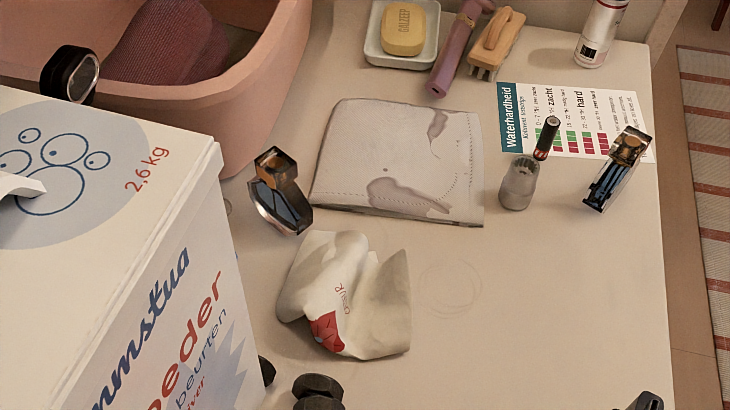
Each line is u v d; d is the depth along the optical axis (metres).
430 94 0.681
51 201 0.237
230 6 0.756
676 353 1.473
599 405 0.477
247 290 0.526
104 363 0.214
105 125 0.262
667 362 0.501
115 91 0.470
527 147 0.637
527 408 0.473
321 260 0.509
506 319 0.518
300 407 0.440
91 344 0.206
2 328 0.206
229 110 0.517
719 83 2.054
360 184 0.584
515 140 0.642
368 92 0.679
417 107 0.656
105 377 0.224
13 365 0.198
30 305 0.211
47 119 0.263
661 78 2.068
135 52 0.604
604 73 0.712
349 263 0.505
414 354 0.496
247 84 0.491
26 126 0.260
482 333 0.509
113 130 0.261
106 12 0.727
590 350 0.504
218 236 0.297
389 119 0.640
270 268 0.540
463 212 0.575
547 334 0.511
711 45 2.181
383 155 0.607
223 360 0.351
